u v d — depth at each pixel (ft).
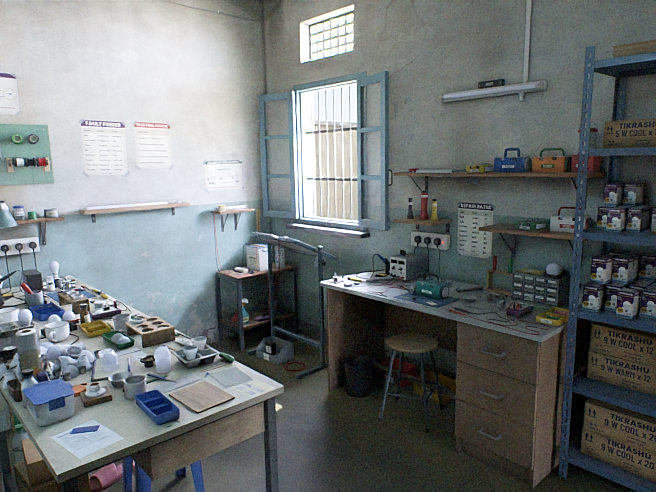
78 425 4.943
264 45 14.296
